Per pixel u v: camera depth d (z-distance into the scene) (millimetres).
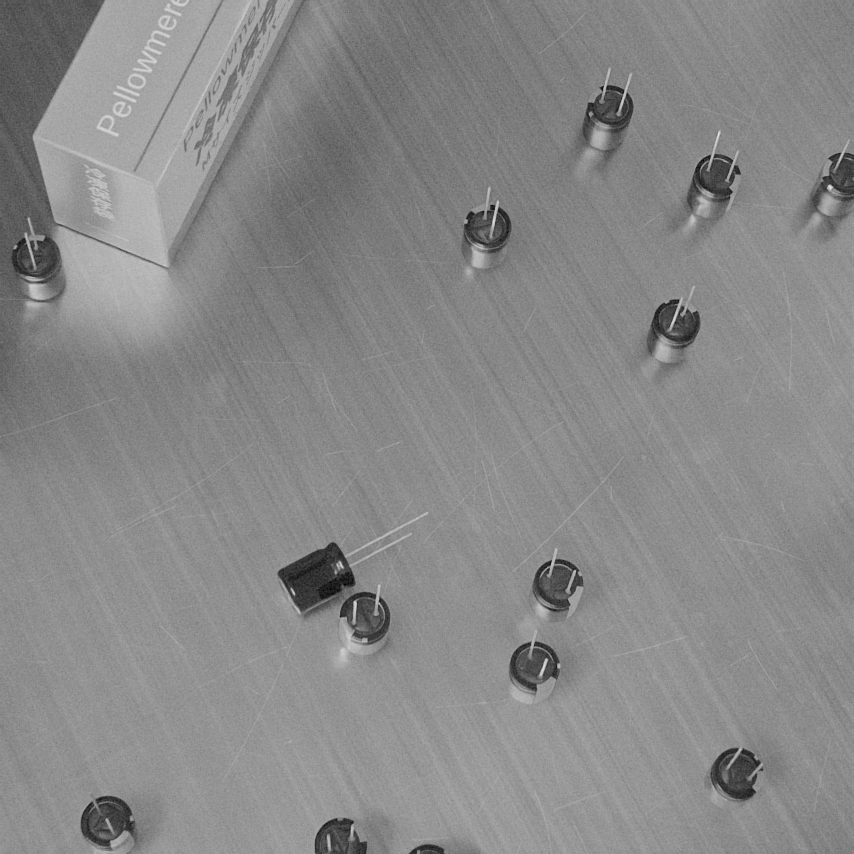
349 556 827
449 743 806
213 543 825
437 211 876
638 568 832
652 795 804
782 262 878
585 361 859
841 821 805
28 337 848
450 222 875
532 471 842
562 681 816
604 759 807
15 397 840
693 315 845
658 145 892
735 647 824
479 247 850
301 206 873
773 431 854
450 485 839
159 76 809
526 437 847
